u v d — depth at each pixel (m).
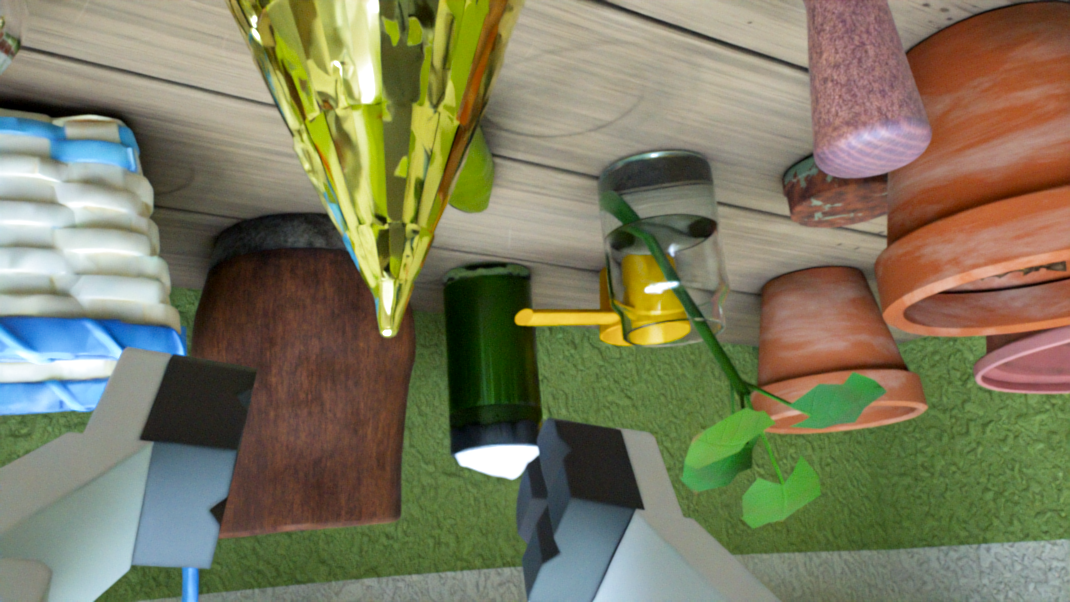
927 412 0.984
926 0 0.400
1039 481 0.890
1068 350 0.686
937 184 0.397
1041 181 0.370
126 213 0.408
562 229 0.611
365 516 0.513
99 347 0.374
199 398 0.105
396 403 0.549
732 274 0.732
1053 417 0.886
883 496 1.017
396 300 0.241
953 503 0.954
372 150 0.238
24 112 0.412
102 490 0.094
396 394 0.549
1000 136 0.385
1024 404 0.907
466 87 0.250
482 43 0.253
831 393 0.437
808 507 0.959
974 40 0.408
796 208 0.540
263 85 0.418
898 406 0.749
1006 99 0.390
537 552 0.118
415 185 0.242
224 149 0.472
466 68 0.249
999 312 0.462
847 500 0.994
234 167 0.491
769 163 0.540
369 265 0.242
